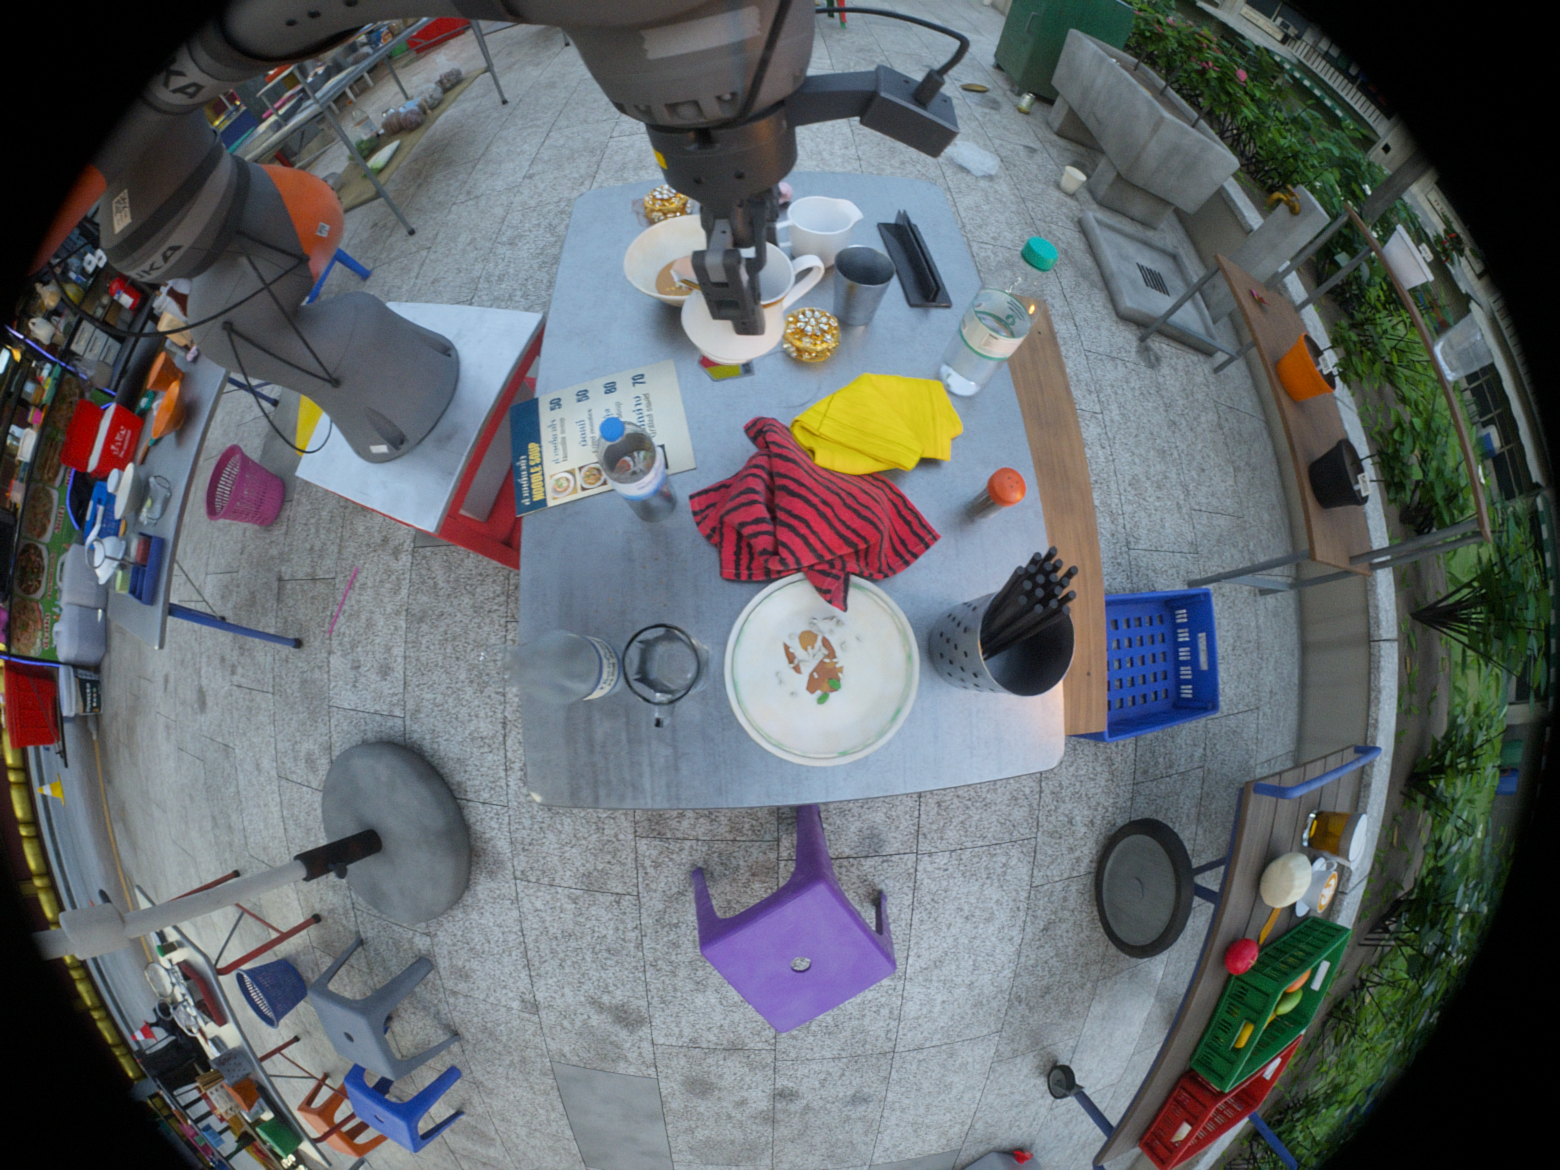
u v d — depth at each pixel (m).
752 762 0.483
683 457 0.523
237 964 0.508
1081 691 0.706
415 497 0.603
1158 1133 0.404
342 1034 0.583
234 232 0.162
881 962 0.648
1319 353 0.516
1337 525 0.587
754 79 0.119
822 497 0.460
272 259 0.245
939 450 0.508
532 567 0.510
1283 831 0.540
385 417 0.551
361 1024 0.594
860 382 0.507
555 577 0.509
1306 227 0.504
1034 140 1.299
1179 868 0.656
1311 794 0.547
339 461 0.615
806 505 0.451
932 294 0.534
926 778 0.480
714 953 0.653
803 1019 0.633
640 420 0.530
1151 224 1.222
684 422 0.529
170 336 0.488
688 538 0.514
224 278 0.213
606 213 0.585
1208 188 0.837
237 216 0.155
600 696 0.449
